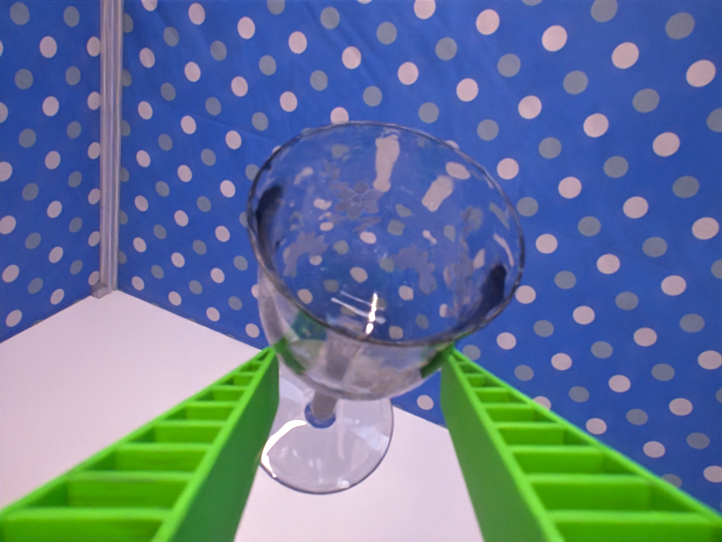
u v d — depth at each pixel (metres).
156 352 0.777
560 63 0.558
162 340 0.803
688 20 0.511
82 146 0.743
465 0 0.567
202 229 0.789
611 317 0.633
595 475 0.094
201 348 0.806
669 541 0.082
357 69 0.630
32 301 0.754
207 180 0.755
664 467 0.678
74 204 0.765
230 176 0.740
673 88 0.533
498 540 0.103
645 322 0.622
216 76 0.694
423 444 0.731
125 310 0.847
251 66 0.673
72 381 0.695
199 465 0.096
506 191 0.622
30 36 0.618
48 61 0.650
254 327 0.821
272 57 0.660
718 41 0.509
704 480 0.666
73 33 0.669
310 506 0.608
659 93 0.539
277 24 0.643
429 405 0.764
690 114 0.536
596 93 0.557
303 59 0.648
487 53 0.578
